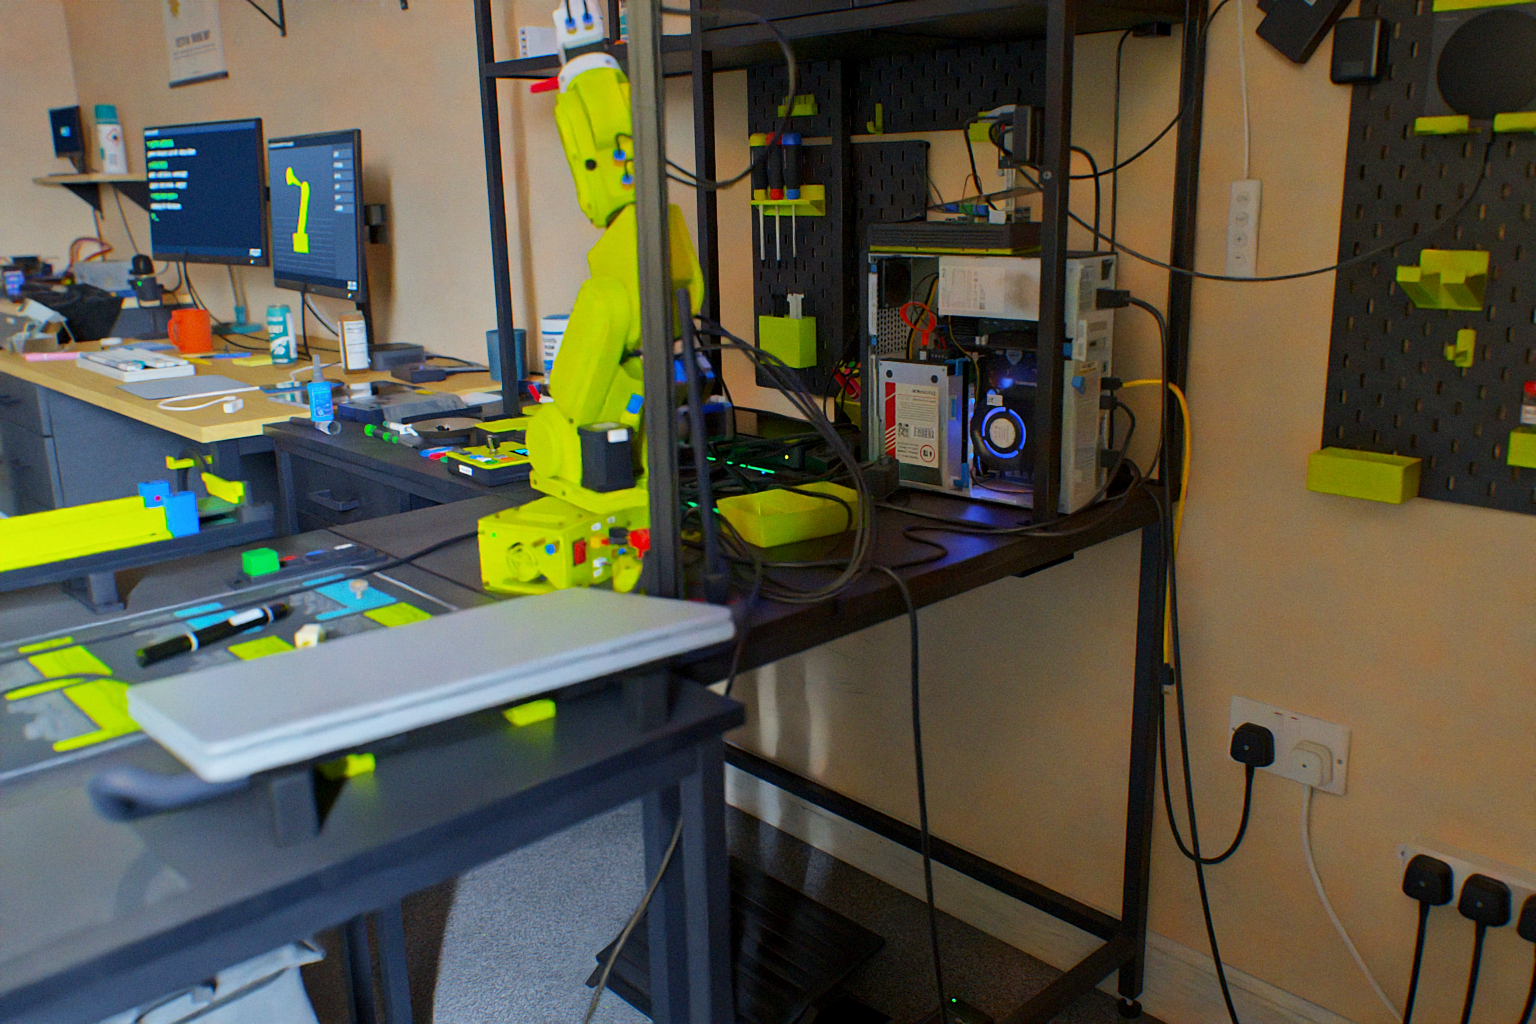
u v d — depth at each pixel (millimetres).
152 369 2633
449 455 1708
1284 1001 1617
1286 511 1501
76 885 721
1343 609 1473
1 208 4316
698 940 977
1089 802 1790
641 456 1317
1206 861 1623
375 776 846
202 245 3018
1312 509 1478
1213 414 1546
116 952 662
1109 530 1501
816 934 1785
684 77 2126
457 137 2674
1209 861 1621
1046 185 1310
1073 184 1628
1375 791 1485
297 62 3146
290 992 1225
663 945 1113
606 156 1158
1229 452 1540
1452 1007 1466
